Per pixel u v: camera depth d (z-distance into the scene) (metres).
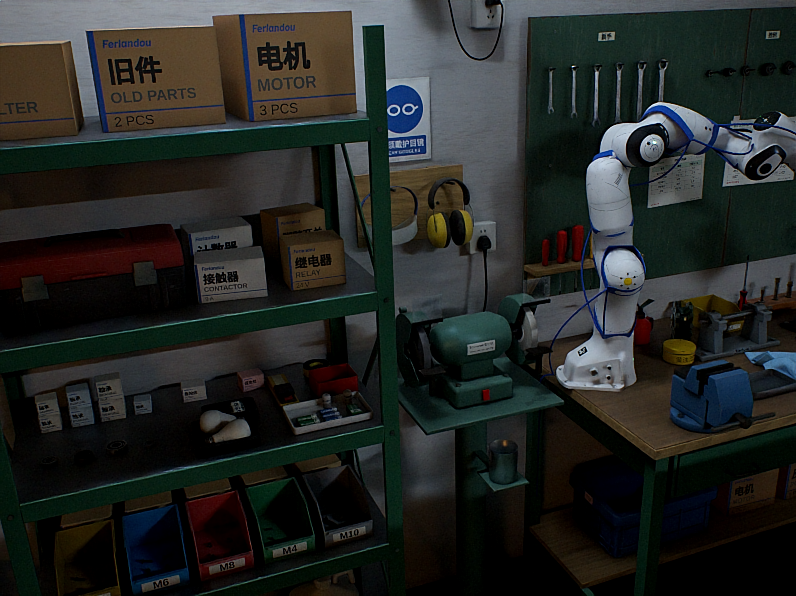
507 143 2.258
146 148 1.488
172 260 1.655
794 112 2.564
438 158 2.196
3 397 1.974
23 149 1.413
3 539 2.090
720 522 2.645
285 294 1.758
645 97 2.340
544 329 2.516
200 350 2.122
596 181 2.029
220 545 2.004
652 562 2.054
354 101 1.708
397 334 2.100
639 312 2.463
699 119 2.038
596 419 2.164
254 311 1.670
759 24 2.405
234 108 1.733
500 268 2.383
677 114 2.016
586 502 2.581
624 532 2.459
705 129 2.041
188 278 1.892
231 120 1.665
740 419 1.853
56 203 1.876
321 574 1.951
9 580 2.132
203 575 1.883
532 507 2.639
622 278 2.025
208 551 1.983
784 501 2.744
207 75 1.577
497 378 2.096
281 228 1.890
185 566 1.932
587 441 2.736
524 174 2.286
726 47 2.388
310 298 1.728
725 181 2.549
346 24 1.650
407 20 2.041
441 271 2.313
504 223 2.339
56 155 1.436
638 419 2.025
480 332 2.054
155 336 1.609
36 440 1.866
